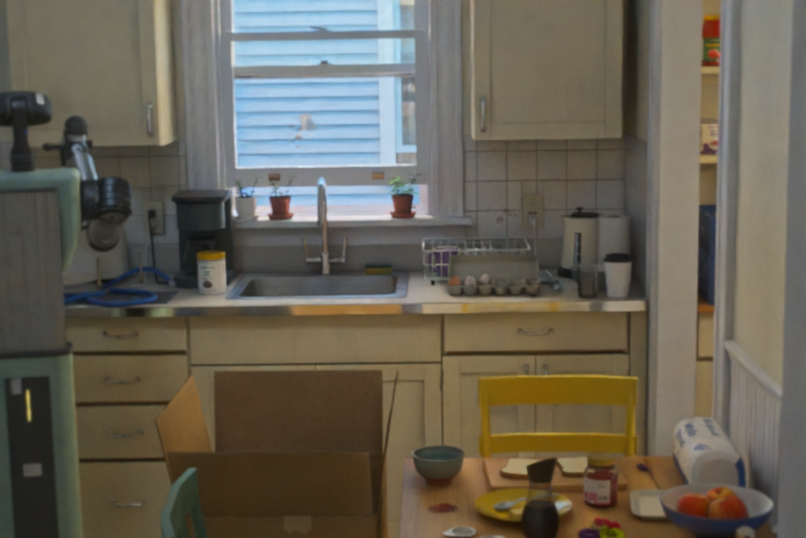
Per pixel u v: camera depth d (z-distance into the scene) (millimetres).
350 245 5014
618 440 3393
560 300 4399
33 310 3643
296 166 5053
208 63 4916
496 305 4398
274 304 4413
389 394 4505
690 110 4212
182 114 4968
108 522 4585
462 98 4942
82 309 4424
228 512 3019
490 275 4645
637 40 4663
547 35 4591
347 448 3448
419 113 4998
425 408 4502
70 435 3706
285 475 2926
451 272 4657
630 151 4828
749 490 2774
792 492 1769
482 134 4640
